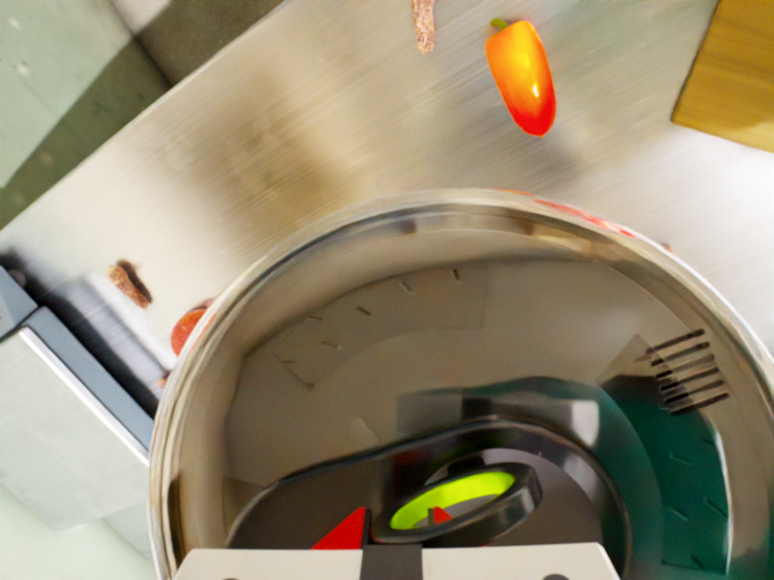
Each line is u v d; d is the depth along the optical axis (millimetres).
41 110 1084
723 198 468
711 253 493
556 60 440
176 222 575
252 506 230
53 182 1048
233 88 496
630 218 491
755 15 391
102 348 682
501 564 126
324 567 127
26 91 1070
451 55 452
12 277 653
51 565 787
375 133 495
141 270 613
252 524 230
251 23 1350
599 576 120
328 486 222
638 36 421
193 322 606
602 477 199
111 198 574
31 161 1024
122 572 869
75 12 1262
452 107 473
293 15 458
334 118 495
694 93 425
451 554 130
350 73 473
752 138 432
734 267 495
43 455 701
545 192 494
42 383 631
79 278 635
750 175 455
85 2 1302
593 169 477
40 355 610
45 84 1116
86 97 1197
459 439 211
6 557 743
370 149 503
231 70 489
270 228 559
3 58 1052
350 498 220
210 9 1349
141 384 700
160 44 1411
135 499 708
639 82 437
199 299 618
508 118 469
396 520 184
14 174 984
